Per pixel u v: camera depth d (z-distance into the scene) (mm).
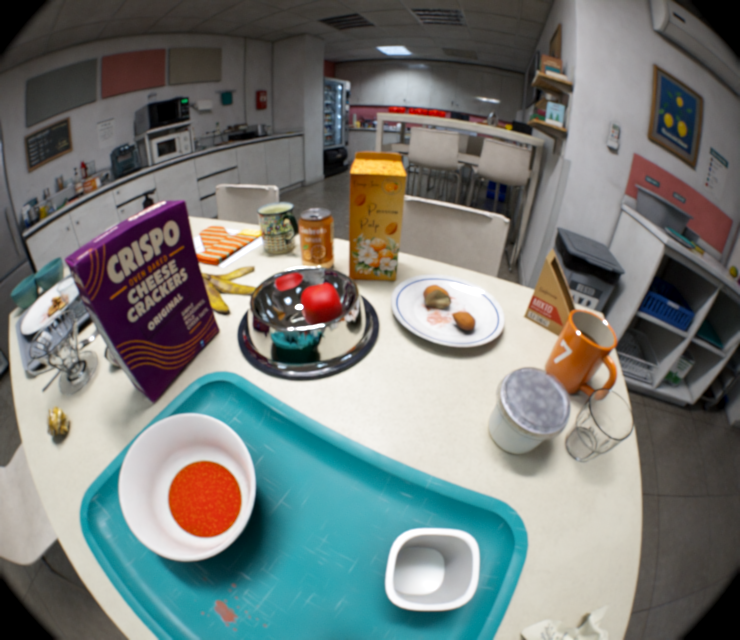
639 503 178
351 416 312
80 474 182
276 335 343
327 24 2298
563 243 1202
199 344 365
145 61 1394
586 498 208
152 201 550
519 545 170
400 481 236
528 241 2025
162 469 205
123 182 1636
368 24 2364
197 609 116
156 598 108
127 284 229
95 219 1473
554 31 1055
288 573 167
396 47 3378
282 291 447
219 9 1307
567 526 188
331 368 359
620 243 1133
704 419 846
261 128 2949
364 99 4947
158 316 282
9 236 688
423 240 852
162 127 1738
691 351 1030
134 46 1164
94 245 190
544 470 247
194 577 142
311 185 4152
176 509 184
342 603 149
